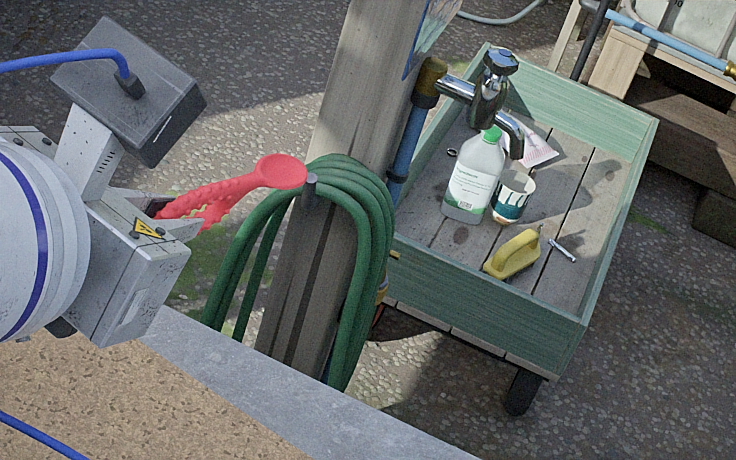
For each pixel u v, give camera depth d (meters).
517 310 2.104
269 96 3.034
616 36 2.885
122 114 0.585
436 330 2.401
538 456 2.340
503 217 2.416
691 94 3.637
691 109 3.060
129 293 0.603
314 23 3.363
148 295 0.622
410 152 1.545
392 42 1.417
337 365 1.600
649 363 2.633
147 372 1.107
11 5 3.062
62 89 0.592
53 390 1.061
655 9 2.834
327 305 1.685
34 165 0.557
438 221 2.402
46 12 3.076
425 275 2.137
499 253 2.255
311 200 1.421
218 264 2.520
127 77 0.570
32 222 0.531
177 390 1.100
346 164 1.487
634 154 2.734
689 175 3.017
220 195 0.765
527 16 3.732
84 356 1.101
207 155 2.789
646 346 2.674
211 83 3.013
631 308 2.763
